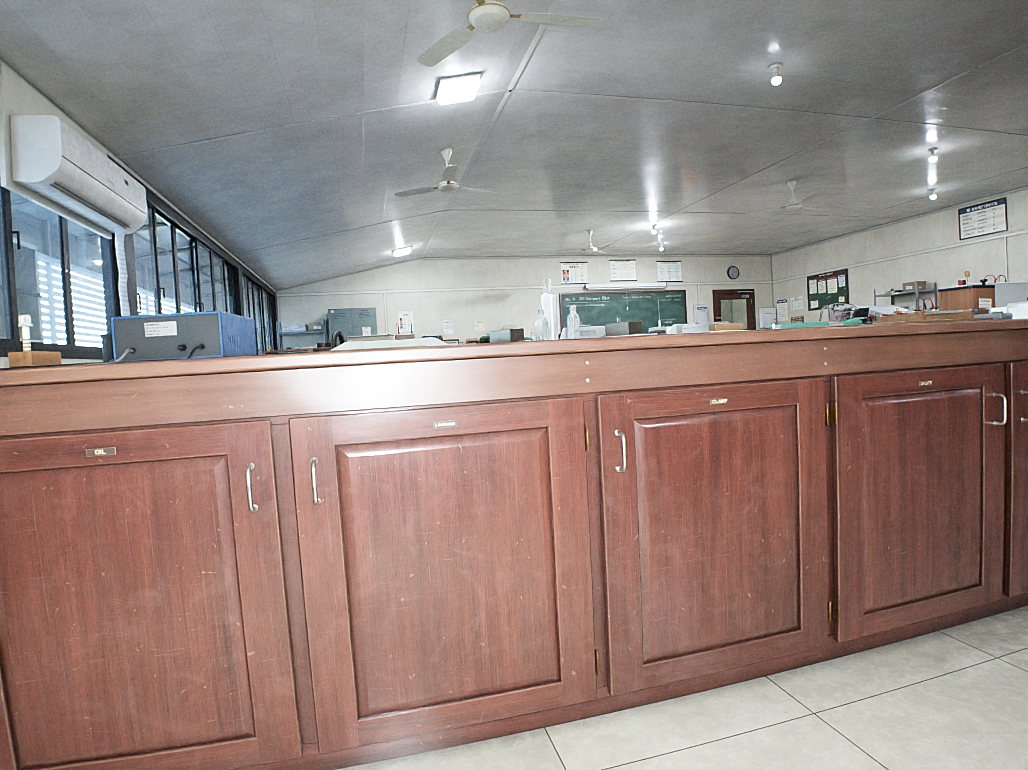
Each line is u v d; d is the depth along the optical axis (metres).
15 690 0.976
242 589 1.068
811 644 1.389
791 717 1.265
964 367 1.485
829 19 3.652
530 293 12.257
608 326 3.910
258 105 3.711
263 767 1.149
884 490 1.426
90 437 0.998
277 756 1.092
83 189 2.938
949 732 1.158
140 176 4.280
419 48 3.533
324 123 4.259
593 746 1.220
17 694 0.977
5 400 0.974
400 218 7.882
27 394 0.982
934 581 1.481
